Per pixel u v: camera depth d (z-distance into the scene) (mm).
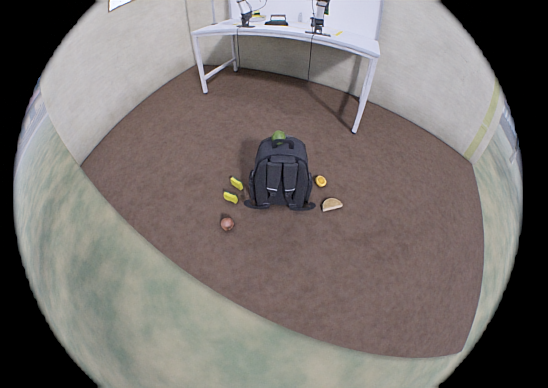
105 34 1013
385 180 1412
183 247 1153
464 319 666
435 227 1170
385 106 1966
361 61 1696
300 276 1064
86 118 1448
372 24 1208
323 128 1721
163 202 1326
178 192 1371
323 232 1204
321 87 2160
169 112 1943
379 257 1095
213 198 1342
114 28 1071
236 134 1679
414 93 1599
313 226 1227
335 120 1793
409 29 1035
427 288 929
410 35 1088
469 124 1289
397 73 1554
